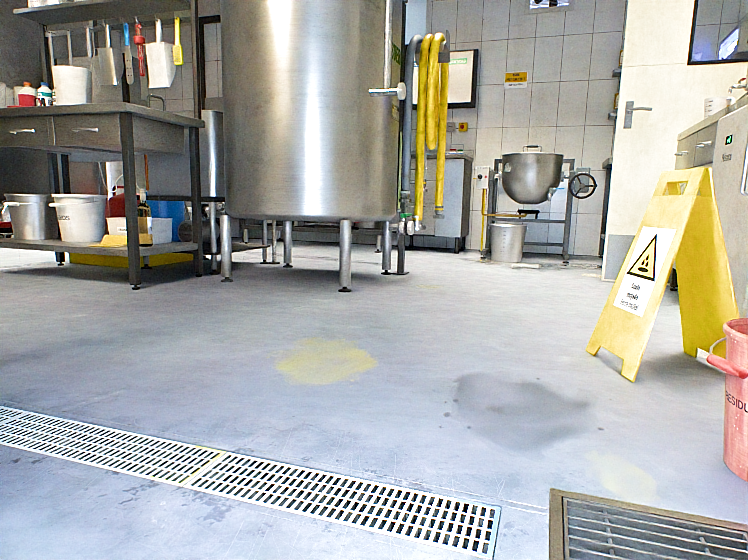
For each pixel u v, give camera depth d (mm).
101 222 3024
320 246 5234
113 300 2334
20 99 2806
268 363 1498
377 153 2719
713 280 1465
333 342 1734
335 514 793
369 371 1449
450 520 795
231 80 2655
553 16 4679
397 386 1337
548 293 2788
